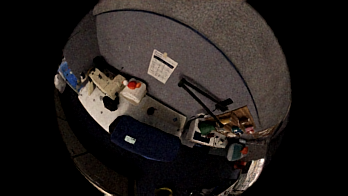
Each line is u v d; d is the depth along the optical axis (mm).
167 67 408
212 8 80
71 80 340
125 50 387
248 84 215
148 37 283
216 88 389
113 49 400
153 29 241
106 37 298
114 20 181
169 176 944
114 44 355
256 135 633
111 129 452
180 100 645
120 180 371
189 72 382
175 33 238
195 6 94
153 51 348
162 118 730
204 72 344
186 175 1056
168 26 217
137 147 368
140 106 687
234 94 355
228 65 254
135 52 384
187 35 230
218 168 1384
